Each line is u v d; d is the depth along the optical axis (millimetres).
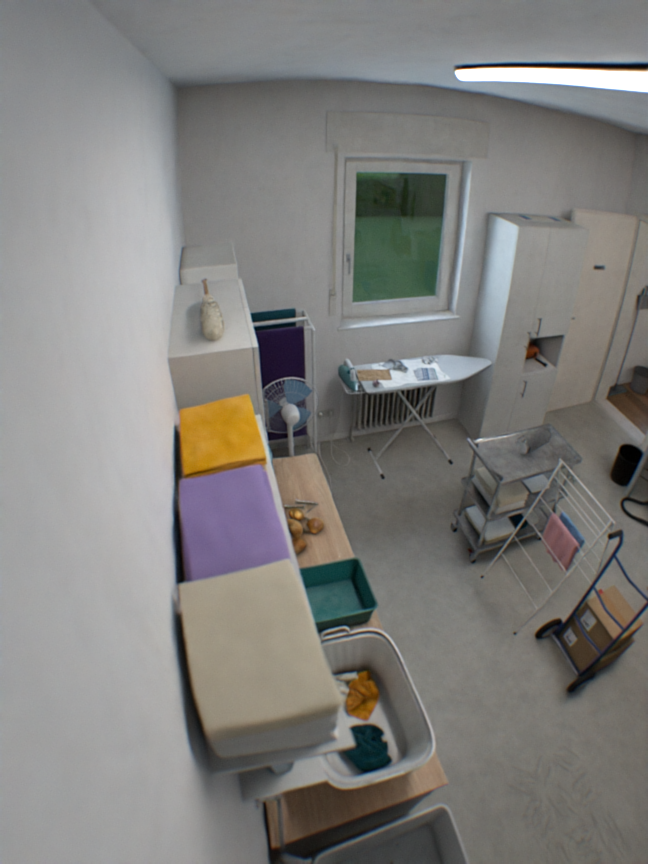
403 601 2847
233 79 2278
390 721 1415
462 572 3041
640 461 3400
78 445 471
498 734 1996
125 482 667
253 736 614
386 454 4094
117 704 361
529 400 4142
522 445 2832
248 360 1544
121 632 455
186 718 607
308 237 3240
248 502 1083
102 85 603
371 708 1464
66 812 239
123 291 834
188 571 927
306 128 2826
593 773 1769
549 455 2837
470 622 2691
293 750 678
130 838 313
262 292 3354
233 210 2983
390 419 4187
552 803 1677
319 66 1774
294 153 2896
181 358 1467
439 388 4321
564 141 3348
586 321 4187
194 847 461
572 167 3499
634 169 3632
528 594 2573
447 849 1164
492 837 1581
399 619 2728
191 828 463
